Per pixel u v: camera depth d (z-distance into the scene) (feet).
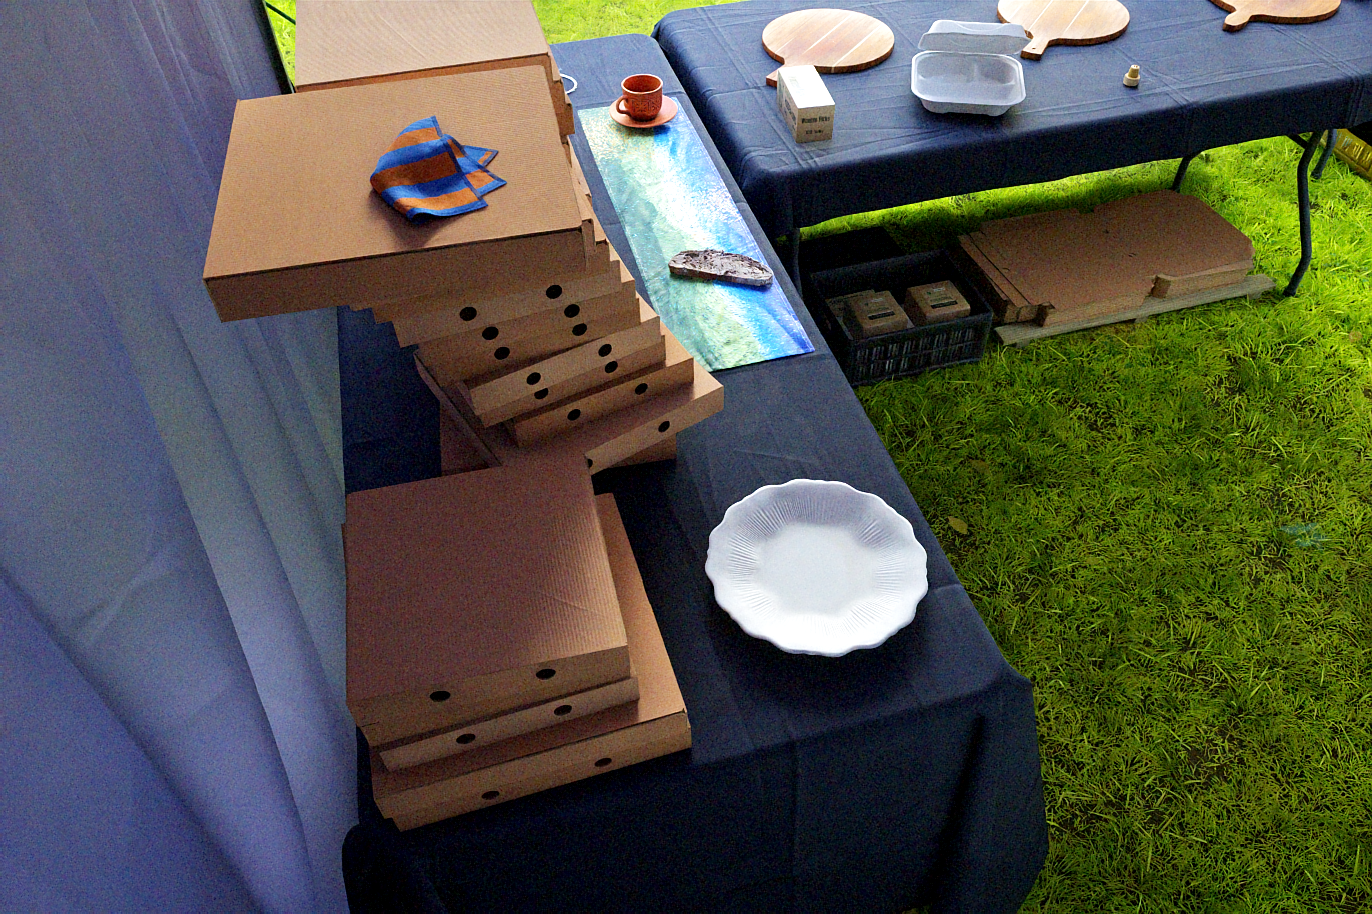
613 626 3.169
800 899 4.487
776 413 4.867
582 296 3.824
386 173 3.037
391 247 2.844
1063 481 7.744
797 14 7.819
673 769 3.622
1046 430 8.106
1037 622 6.909
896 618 3.952
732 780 3.663
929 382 8.438
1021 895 5.212
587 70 7.356
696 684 3.857
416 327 3.634
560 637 3.143
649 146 6.598
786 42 7.489
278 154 3.207
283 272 2.793
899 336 8.208
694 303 5.450
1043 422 8.233
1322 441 7.966
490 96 3.443
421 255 2.846
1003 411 8.232
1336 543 7.332
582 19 13.560
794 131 6.581
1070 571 7.200
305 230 2.912
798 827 3.981
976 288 9.257
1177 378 8.442
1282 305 9.152
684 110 6.924
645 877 3.958
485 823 3.500
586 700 3.373
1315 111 7.141
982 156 6.629
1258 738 6.275
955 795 4.144
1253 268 9.455
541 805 3.538
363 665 3.085
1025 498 7.670
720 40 7.653
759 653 3.946
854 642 3.877
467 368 3.943
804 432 4.776
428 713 3.170
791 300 5.466
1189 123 6.900
